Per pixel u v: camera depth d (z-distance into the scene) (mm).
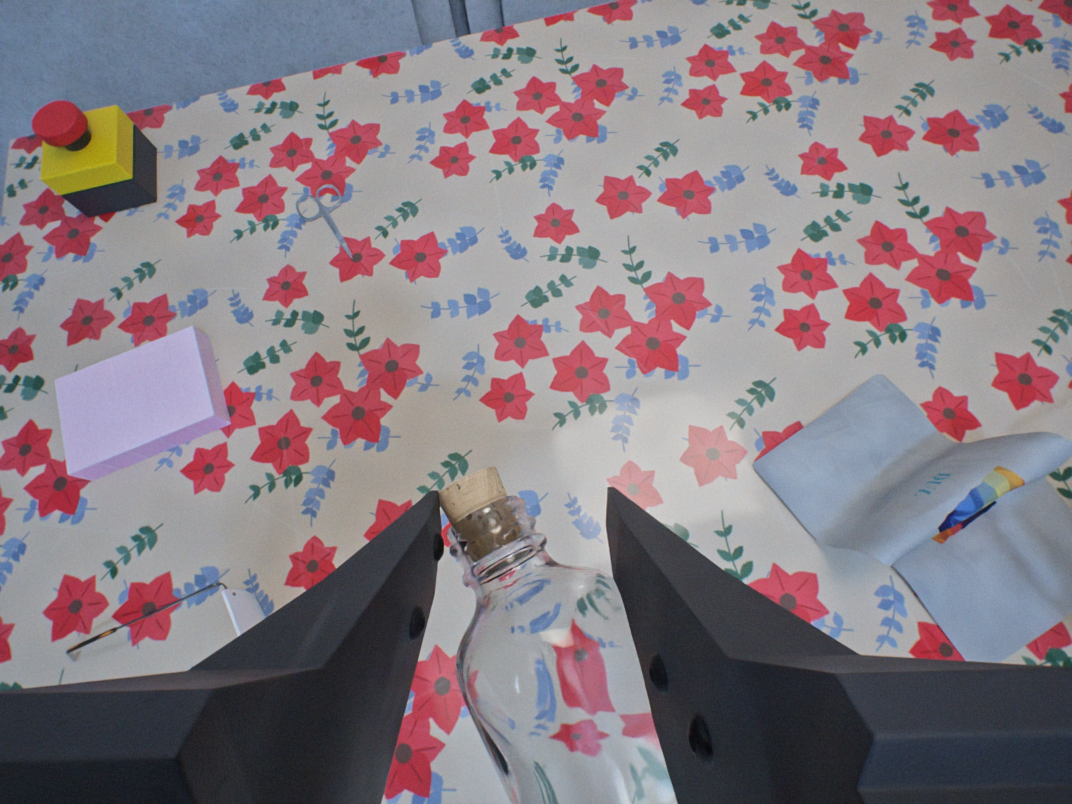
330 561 419
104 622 416
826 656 67
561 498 423
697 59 553
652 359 455
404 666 98
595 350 460
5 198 553
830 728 50
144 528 437
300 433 454
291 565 420
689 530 410
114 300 506
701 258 482
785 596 392
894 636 379
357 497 434
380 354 472
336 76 577
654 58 557
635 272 481
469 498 120
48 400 478
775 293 467
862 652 377
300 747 64
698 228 491
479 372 461
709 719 75
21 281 520
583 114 540
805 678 53
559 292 480
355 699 78
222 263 512
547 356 462
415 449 443
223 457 451
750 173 506
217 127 565
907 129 511
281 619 78
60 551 435
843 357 445
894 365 440
